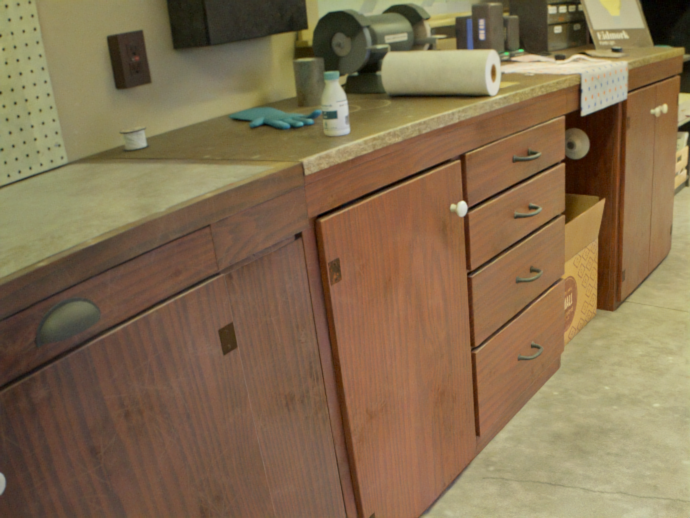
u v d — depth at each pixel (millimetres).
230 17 1575
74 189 1207
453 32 2592
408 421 1763
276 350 1335
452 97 1803
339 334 1459
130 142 1469
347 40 1803
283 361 1359
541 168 2084
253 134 1510
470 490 2039
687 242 3689
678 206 4225
